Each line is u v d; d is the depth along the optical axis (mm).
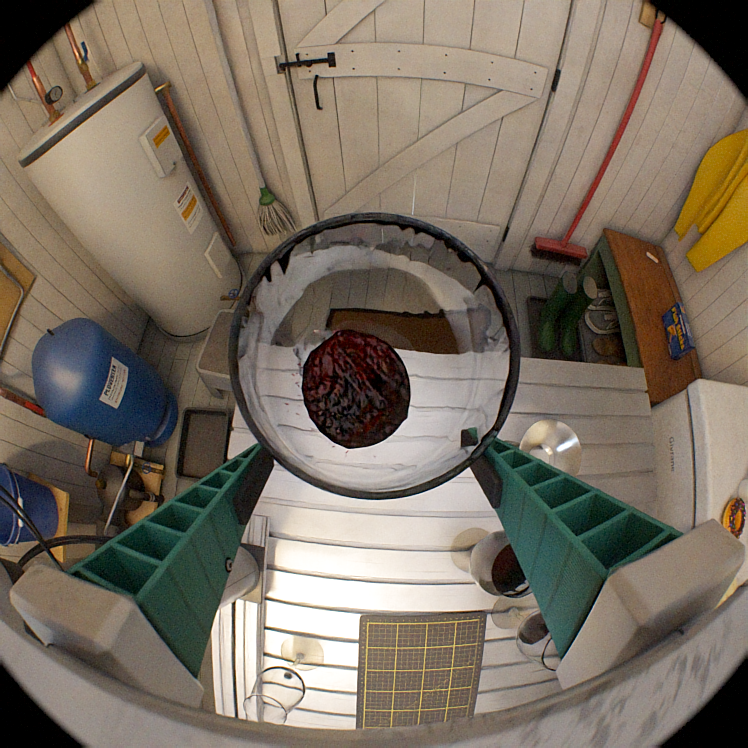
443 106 906
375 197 1359
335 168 1224
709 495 443
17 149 490
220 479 83
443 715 408
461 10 538
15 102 343
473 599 501
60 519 764
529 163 1058
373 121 1001
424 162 1143
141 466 1193
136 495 1125
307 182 1276
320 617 499
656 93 542
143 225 910
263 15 558
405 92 872
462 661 454
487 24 568
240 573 421
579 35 478
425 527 553
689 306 1023
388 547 554
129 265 1009
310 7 563
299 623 495
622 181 971
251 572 459
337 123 1018
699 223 762
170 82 708
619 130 728
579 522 55
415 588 515
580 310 1329
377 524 558
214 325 1335
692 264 893
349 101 925
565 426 542
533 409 619
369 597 512
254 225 1544
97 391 867
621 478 558
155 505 1230
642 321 1032
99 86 514
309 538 563
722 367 819
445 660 458
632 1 246
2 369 700
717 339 849
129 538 50
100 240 855
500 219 1372
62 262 946
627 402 613
